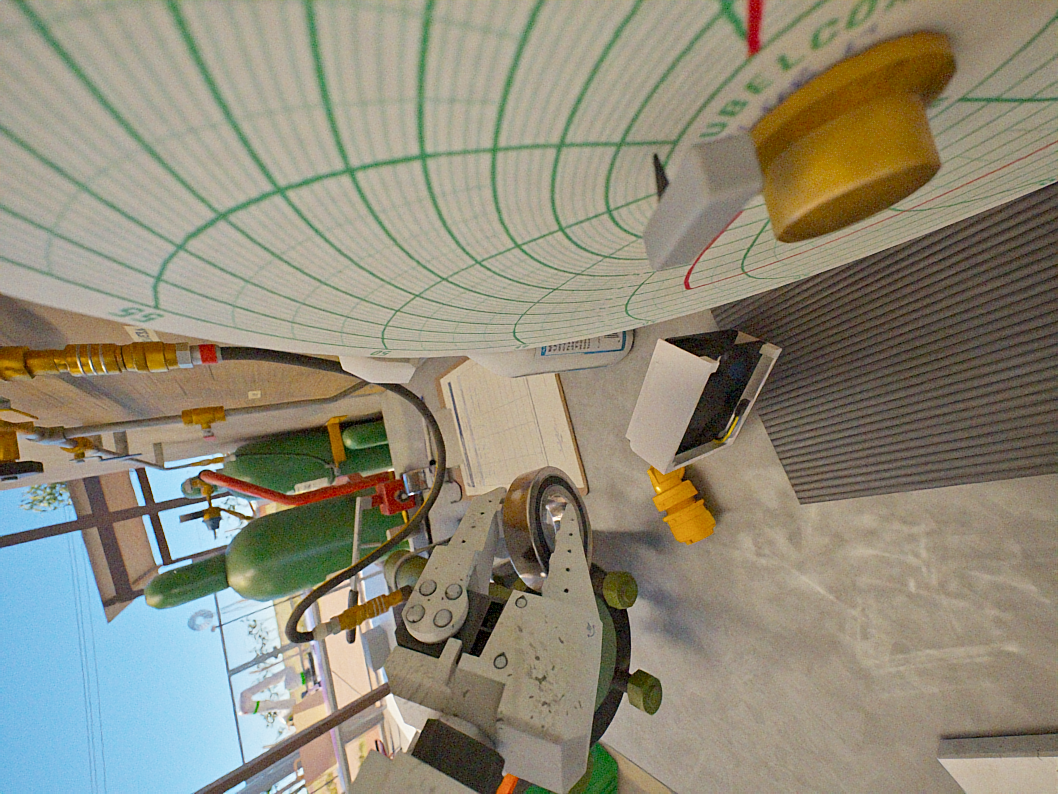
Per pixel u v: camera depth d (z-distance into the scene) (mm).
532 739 103
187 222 55
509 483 546
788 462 260
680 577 346
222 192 51
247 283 75
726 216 51
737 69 51
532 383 472
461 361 610
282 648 5612
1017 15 53
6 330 312
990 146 90
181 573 898
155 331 371
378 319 109
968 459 195
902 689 232
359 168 53
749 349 245
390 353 146
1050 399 173
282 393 734
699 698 349
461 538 170
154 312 78
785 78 54
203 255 63
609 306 151
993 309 182
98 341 365
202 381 554
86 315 317
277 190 53
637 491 371
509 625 127
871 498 231
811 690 273
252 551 930
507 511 182
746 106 58
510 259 91
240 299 80
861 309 219
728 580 311
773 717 297
